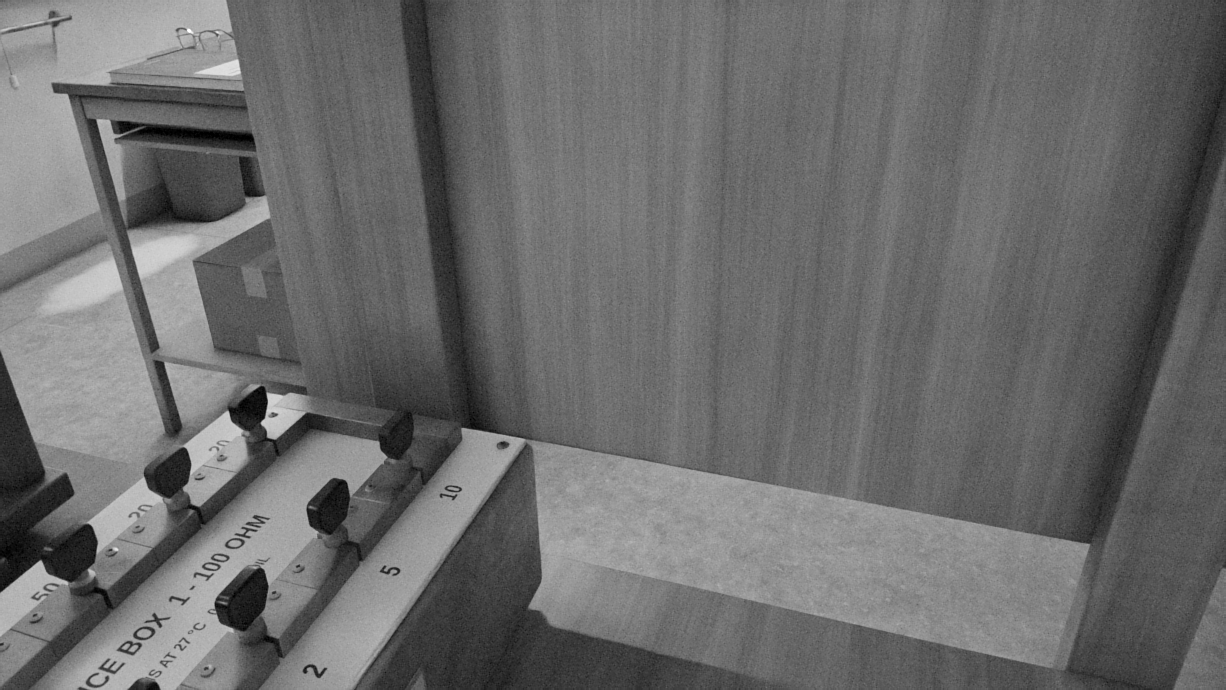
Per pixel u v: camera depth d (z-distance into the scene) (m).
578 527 1.717
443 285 0.412
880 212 0.347
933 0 0.308
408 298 0.412
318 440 0.391
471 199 0.402
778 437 0.408
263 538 0.336
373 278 0.413
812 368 0.387
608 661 0.397
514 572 0.390
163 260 2.884
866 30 0.319
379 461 0.377
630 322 0.405
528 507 0.396
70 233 2.910
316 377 0.483
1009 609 1.525
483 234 0.408
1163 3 0.288
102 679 0.279
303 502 0.354
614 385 0.424
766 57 0.334
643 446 0.435
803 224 0.359
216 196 3.165
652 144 0.363
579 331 0.416
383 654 0.291
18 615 0.302
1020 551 1.649
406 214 0.391
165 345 1.952
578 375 0.428
